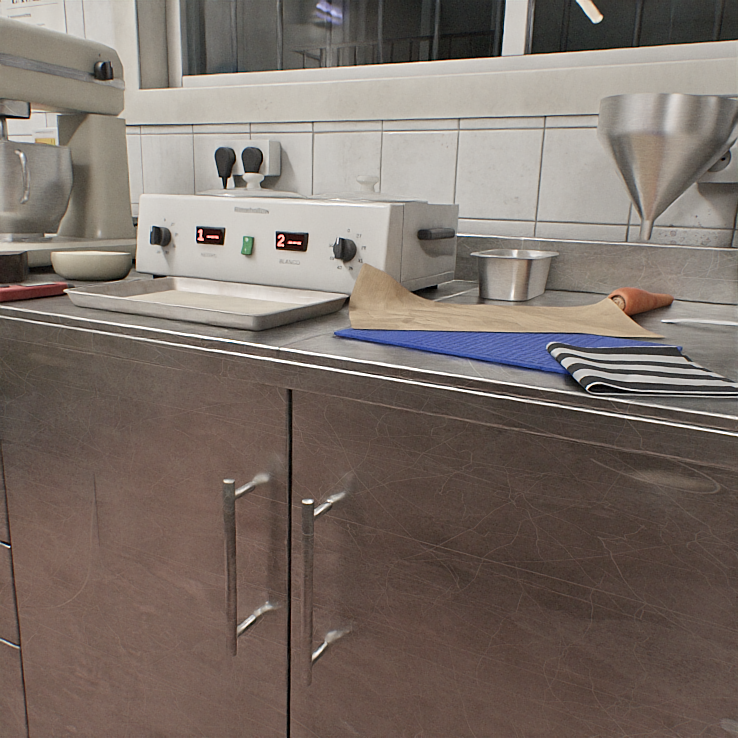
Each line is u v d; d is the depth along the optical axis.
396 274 0.946
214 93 1.428
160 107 1.498
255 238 1.000
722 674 0.552
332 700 0.748
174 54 1.565
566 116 1.132
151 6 1.517
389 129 1.277
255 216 0.997
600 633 0.592
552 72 1.122
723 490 0.524
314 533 0.713
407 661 0.691
